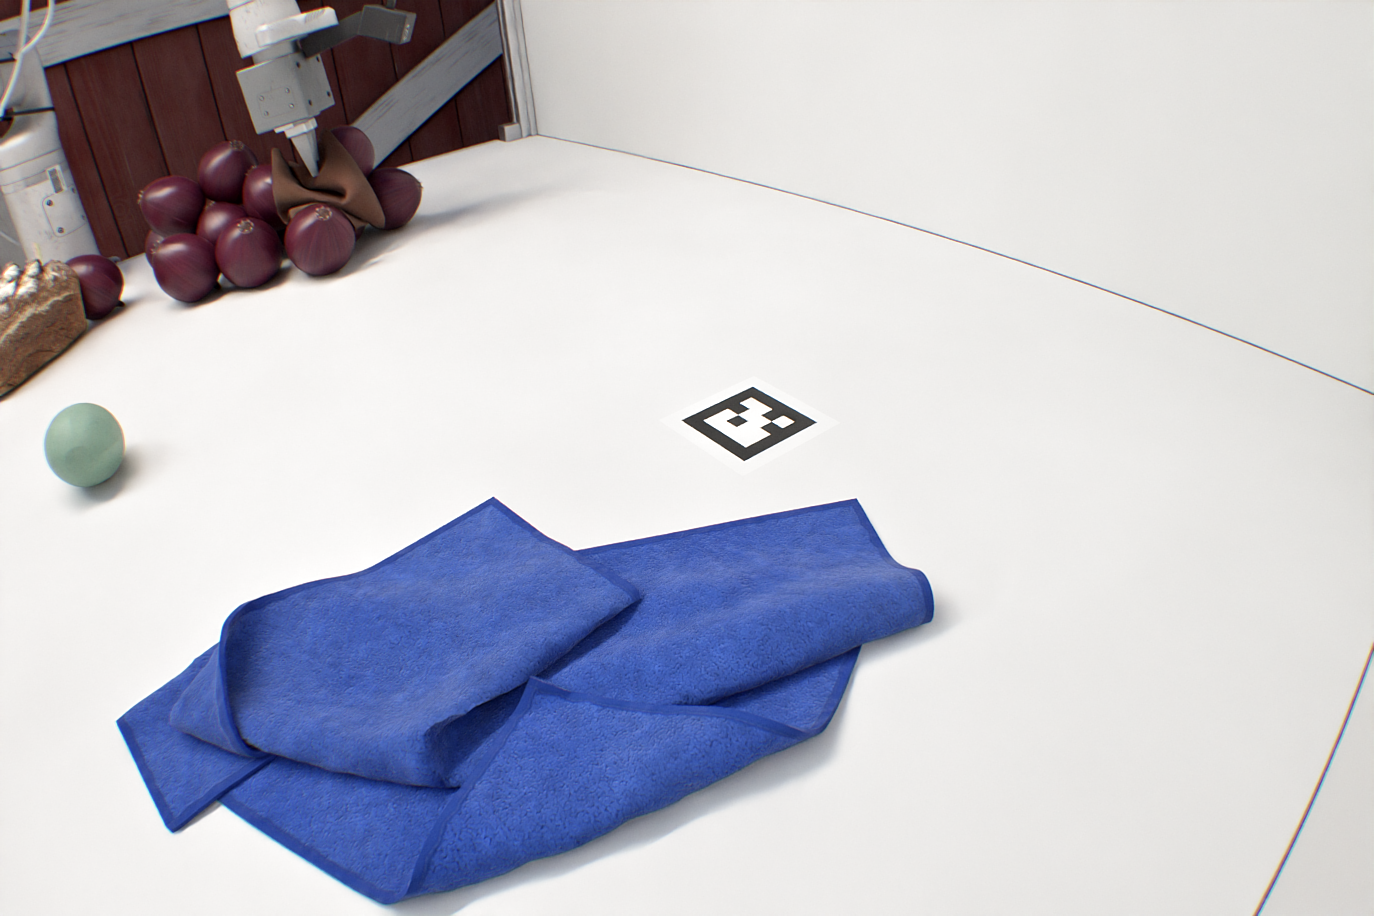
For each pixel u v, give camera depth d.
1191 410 0.471
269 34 0.651
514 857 0.256
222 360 0.640
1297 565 0.348
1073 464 0.434
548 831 0.261
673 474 0.455
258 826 0.274
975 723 0.300
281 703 0.312
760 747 0.282
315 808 0.282
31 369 0.657
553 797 0.271
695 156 0.986
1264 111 0.459
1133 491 0.410
